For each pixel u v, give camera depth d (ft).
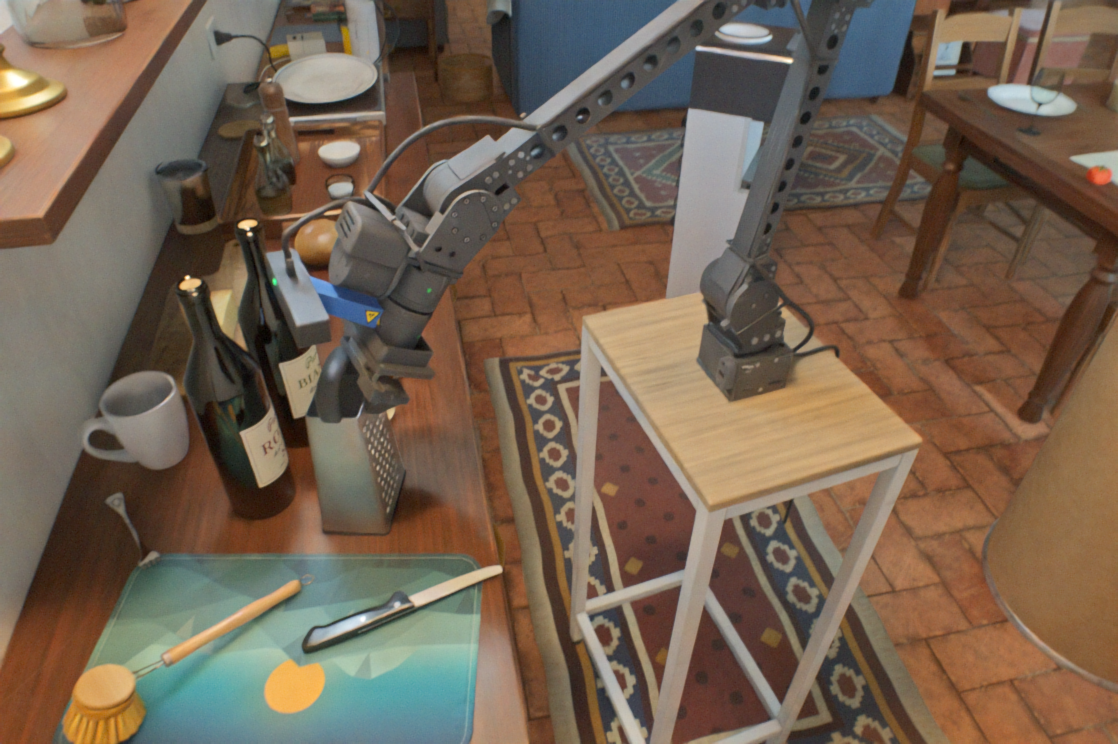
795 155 2.793
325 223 4.128
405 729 2.214
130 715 2.152
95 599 2.545
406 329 2.442
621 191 11.657
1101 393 4.942
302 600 2.550
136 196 4.082
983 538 6.552
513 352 8.524
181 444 2.997
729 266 3.042
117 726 2.124
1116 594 5.065
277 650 2.404
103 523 2.799
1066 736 5.194
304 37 8.177
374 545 2.743
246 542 2.744
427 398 3.372
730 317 3.040
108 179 3.720
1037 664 5.623
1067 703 5.382
